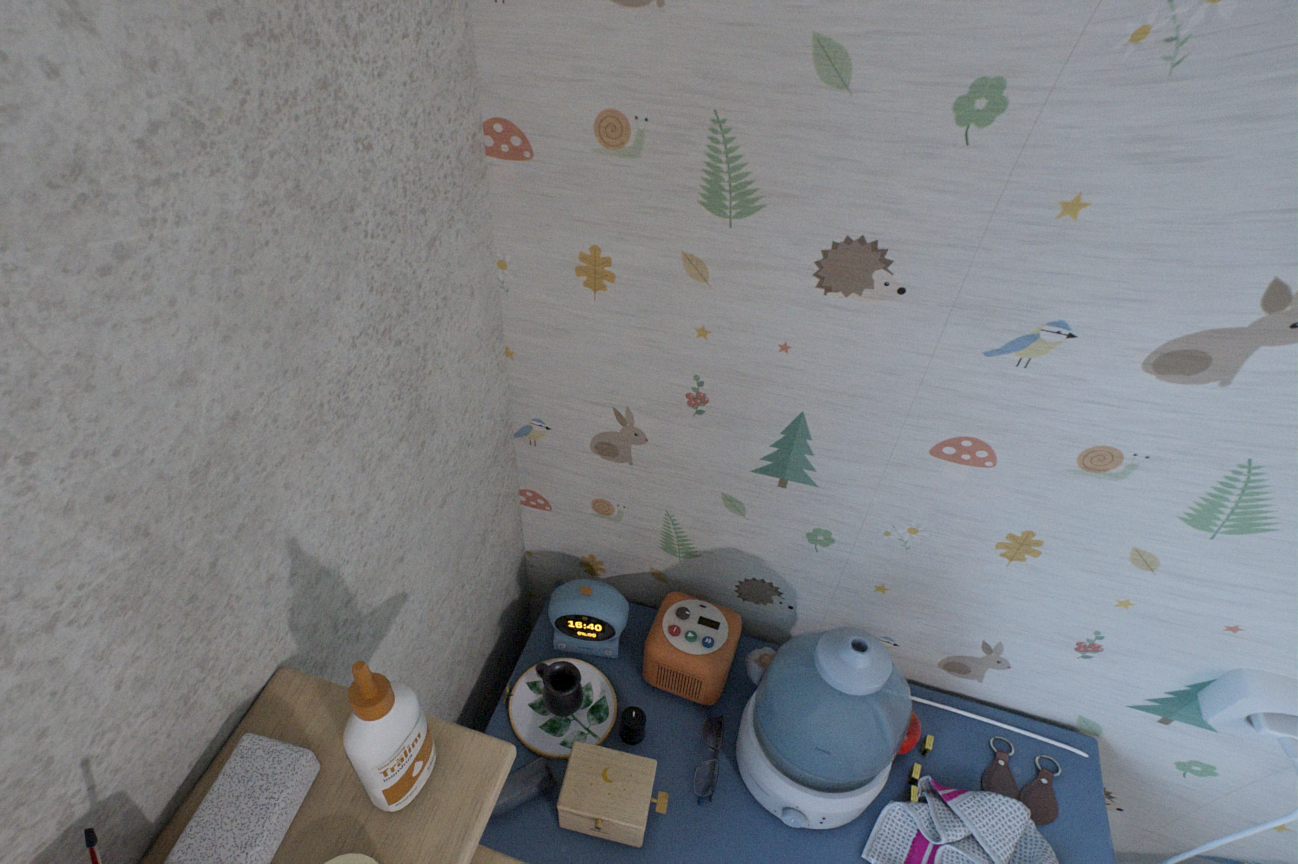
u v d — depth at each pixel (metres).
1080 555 0.906
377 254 0.664
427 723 0.579
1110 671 1.022
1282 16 0.574
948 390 0.814
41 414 0.412
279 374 0.581
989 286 0.726
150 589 0.514
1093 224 0.665
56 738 0.476
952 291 0.740
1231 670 0.957
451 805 0.592
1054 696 1.092
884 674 0.852
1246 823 1.145
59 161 0.393
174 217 0.459
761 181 0.728
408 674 0.956
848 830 1.017
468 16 0.711
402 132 0.656
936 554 0.980
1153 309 0.698
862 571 1.047
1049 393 0.780
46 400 0.413
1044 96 0.618
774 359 0.858
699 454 0.998
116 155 0.418
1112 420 0.779
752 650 1.196
